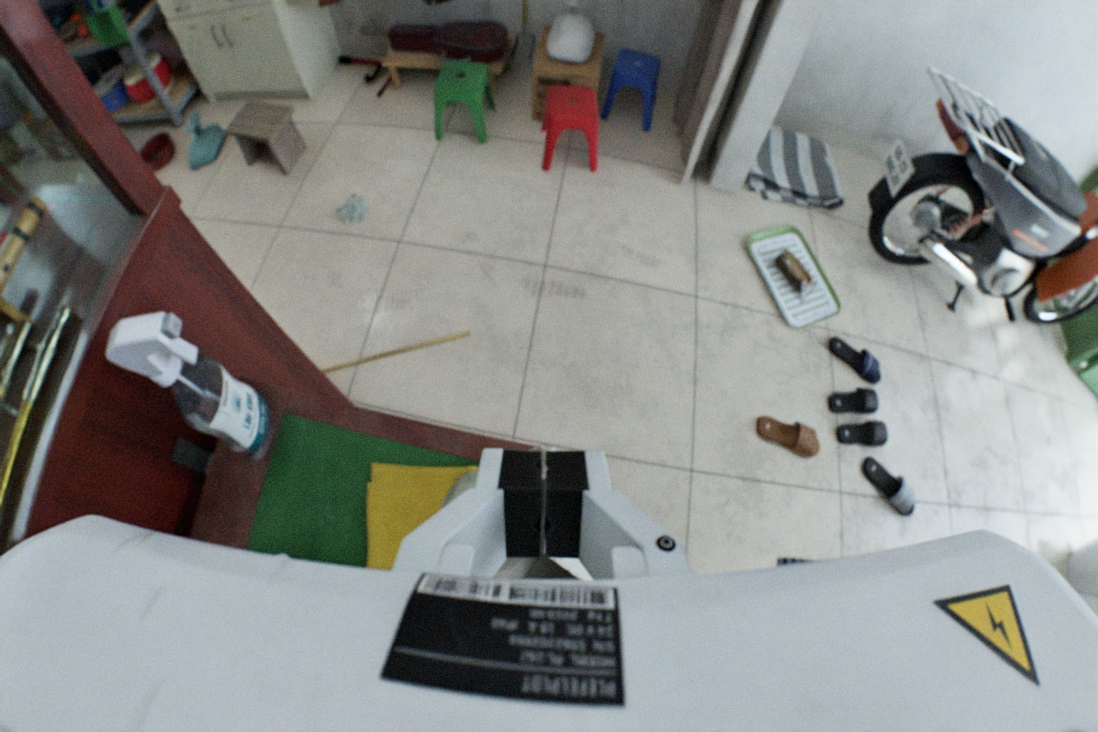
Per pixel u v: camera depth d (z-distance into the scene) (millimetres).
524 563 178
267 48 1640
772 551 1290
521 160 1816
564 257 1640
